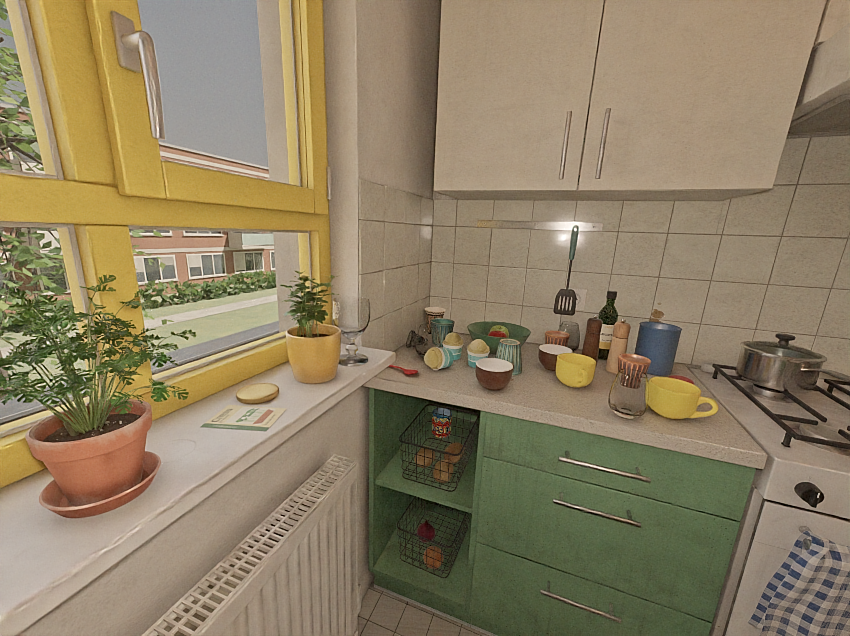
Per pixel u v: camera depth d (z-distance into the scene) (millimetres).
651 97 944
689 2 882
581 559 1006
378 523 1322
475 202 1458
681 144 943
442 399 1026
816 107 871
